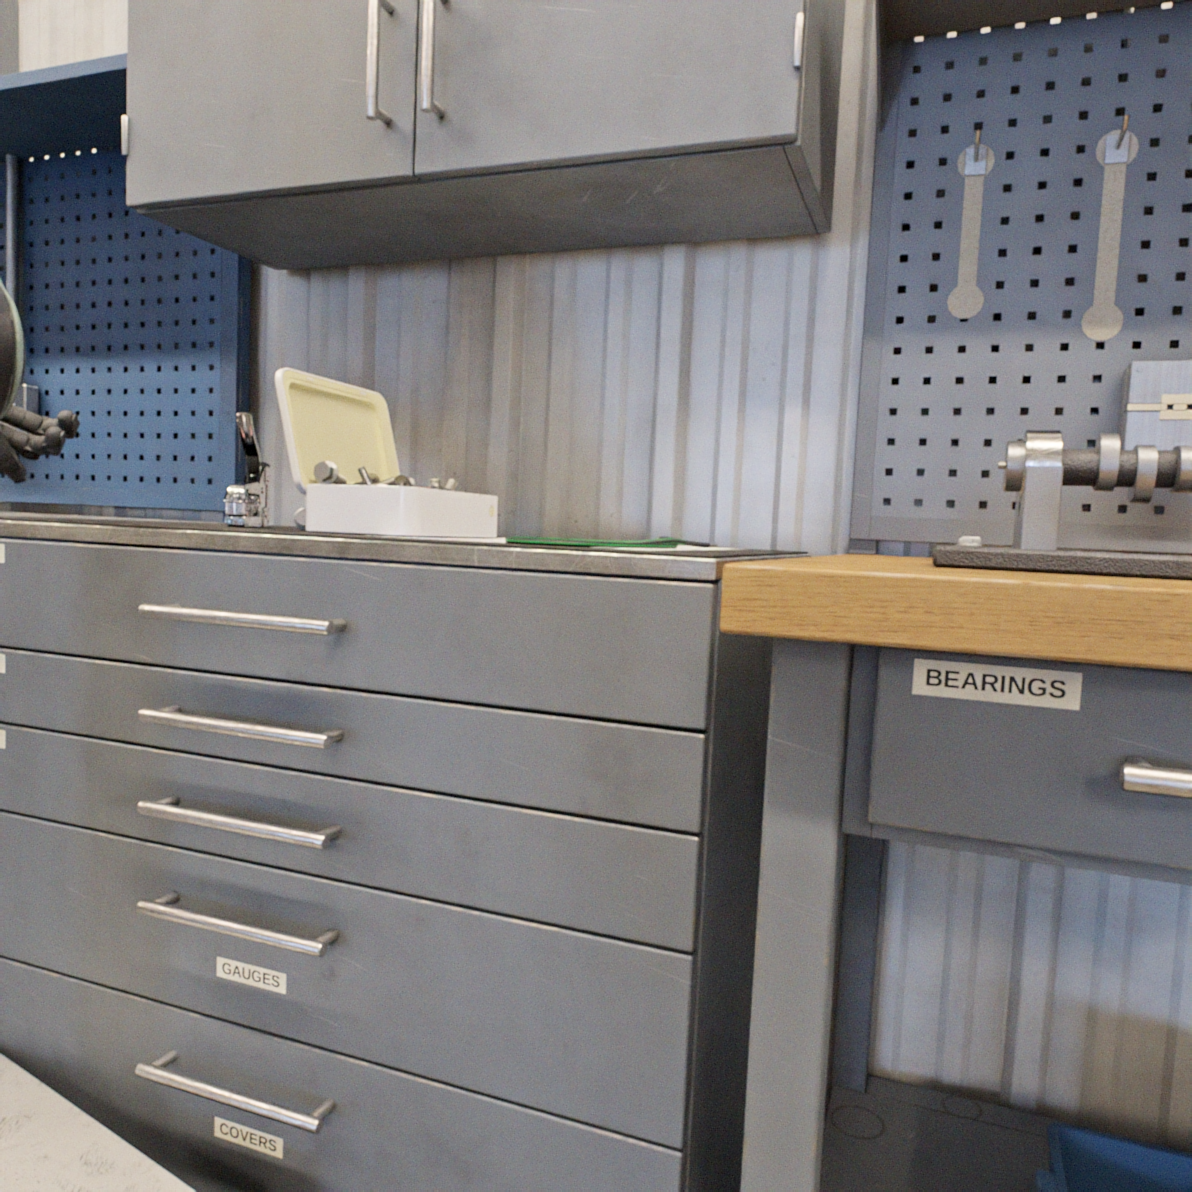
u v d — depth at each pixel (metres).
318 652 0.863
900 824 0.527
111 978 0.980
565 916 0.788
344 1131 0.884
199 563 0.907
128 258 1.587
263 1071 0.915
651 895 0.760
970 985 1.216
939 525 1.152
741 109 0.943
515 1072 0.814
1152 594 0.446
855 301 1.203
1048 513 0.645
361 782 0.857
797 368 1.246
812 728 0.542
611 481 1.349
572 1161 0.799
